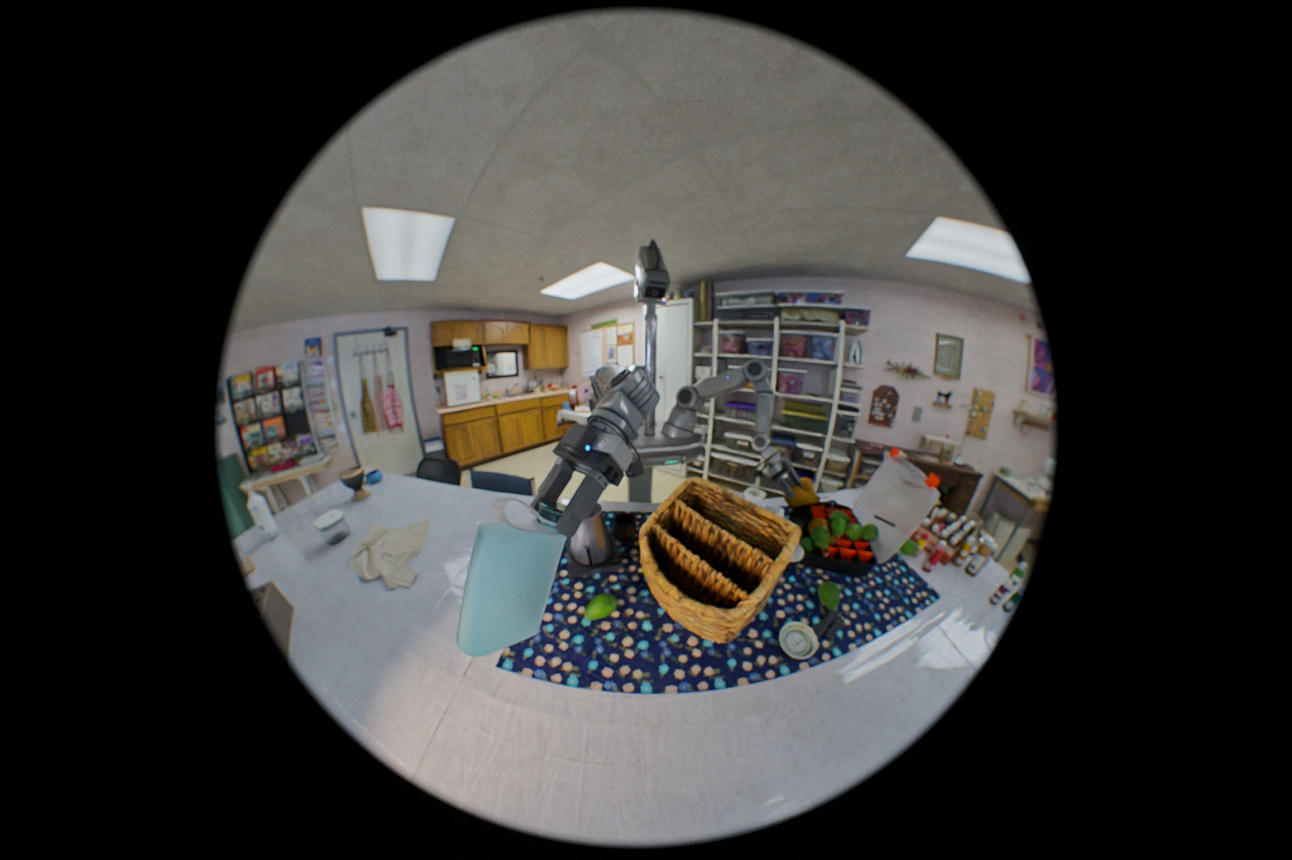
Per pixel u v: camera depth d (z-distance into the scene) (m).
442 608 0.371
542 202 0.876
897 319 1.167
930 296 0.885
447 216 0.758
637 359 3.095
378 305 1.516
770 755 0.116
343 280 0.806
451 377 2.347
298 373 0.954
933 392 1.066
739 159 0.556
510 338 3.066
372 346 1.714
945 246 0.425
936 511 0.484
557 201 0.889
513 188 0.713
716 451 2.426
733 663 0.308
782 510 0.749
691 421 0.978
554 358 3.795
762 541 0.463
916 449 1.244
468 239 1.053
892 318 1.197
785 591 0.461
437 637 0.294
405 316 1.977
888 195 0.398
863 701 0.135
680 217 1.085
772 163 0.528
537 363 3.548
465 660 0.268
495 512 0.185
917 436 1.228
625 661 0.332
